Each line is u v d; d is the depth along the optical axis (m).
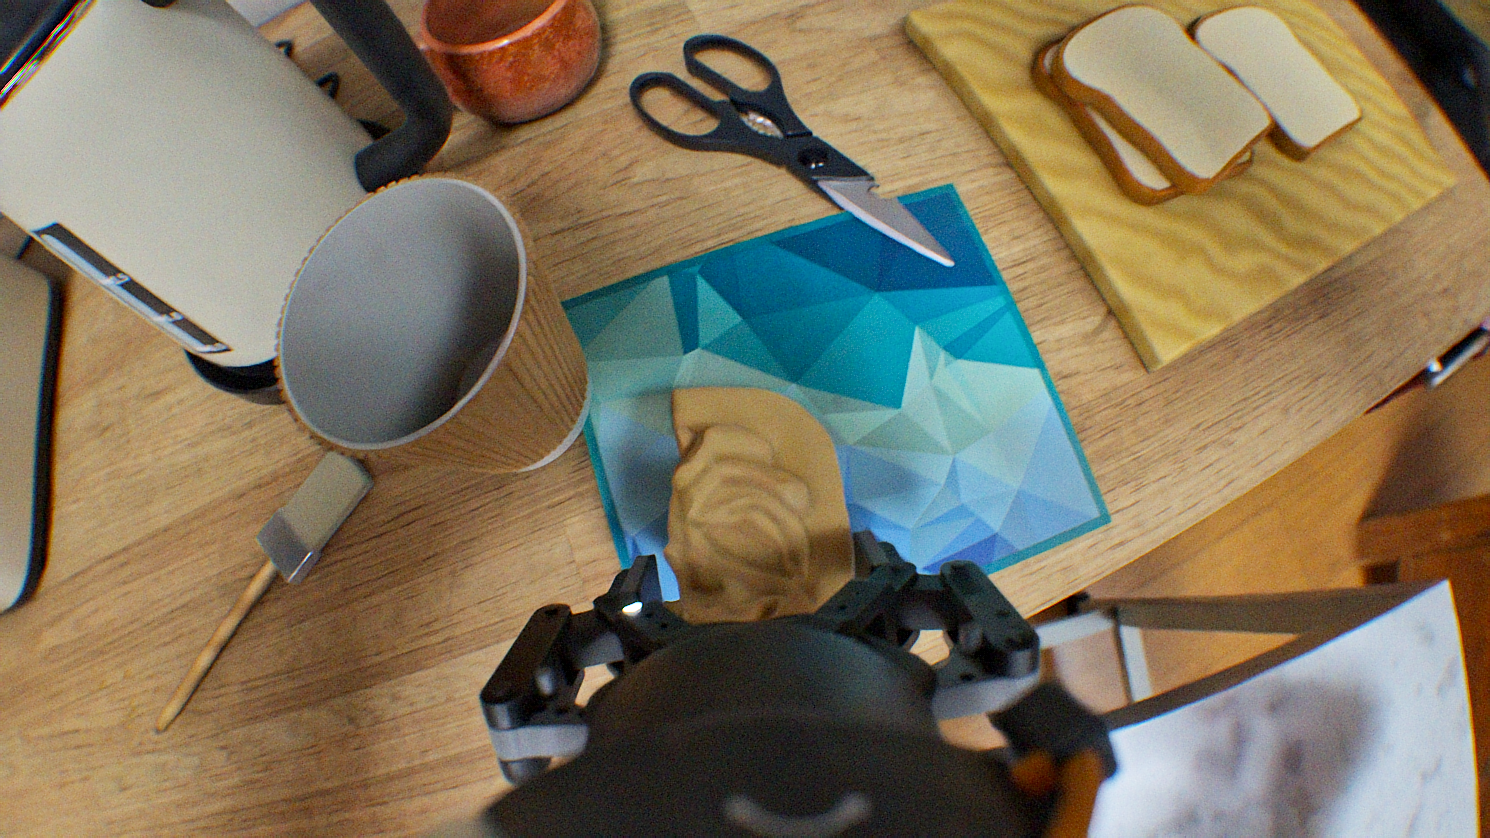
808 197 0.323
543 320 0.203
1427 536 0.895
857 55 0.350
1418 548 0.911
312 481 0.283
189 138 0.179
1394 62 0.354
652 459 0.287
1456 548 0.814
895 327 0.300
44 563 0.284
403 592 0.276
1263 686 0.351
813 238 0.314
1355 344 0.289
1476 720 0.643
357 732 0.258
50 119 0.130
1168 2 0.341
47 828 0.234
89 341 0.328
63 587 0.280
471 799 0.249
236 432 0.302
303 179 0.236
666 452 0.288
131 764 0.250
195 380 0.313
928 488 0.279
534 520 0.283
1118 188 0.299
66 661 0.266
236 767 0.252
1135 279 0.285
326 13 0.182
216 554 0.283
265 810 0.246
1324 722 0.339
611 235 0.322
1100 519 0.271
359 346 0.232
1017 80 0.320
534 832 0.055
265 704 0.261
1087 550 0.269
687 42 0.345
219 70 0.182
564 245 0.321
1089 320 0.299
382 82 0.223
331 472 0.285
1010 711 0.075
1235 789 0.333
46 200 0.148
